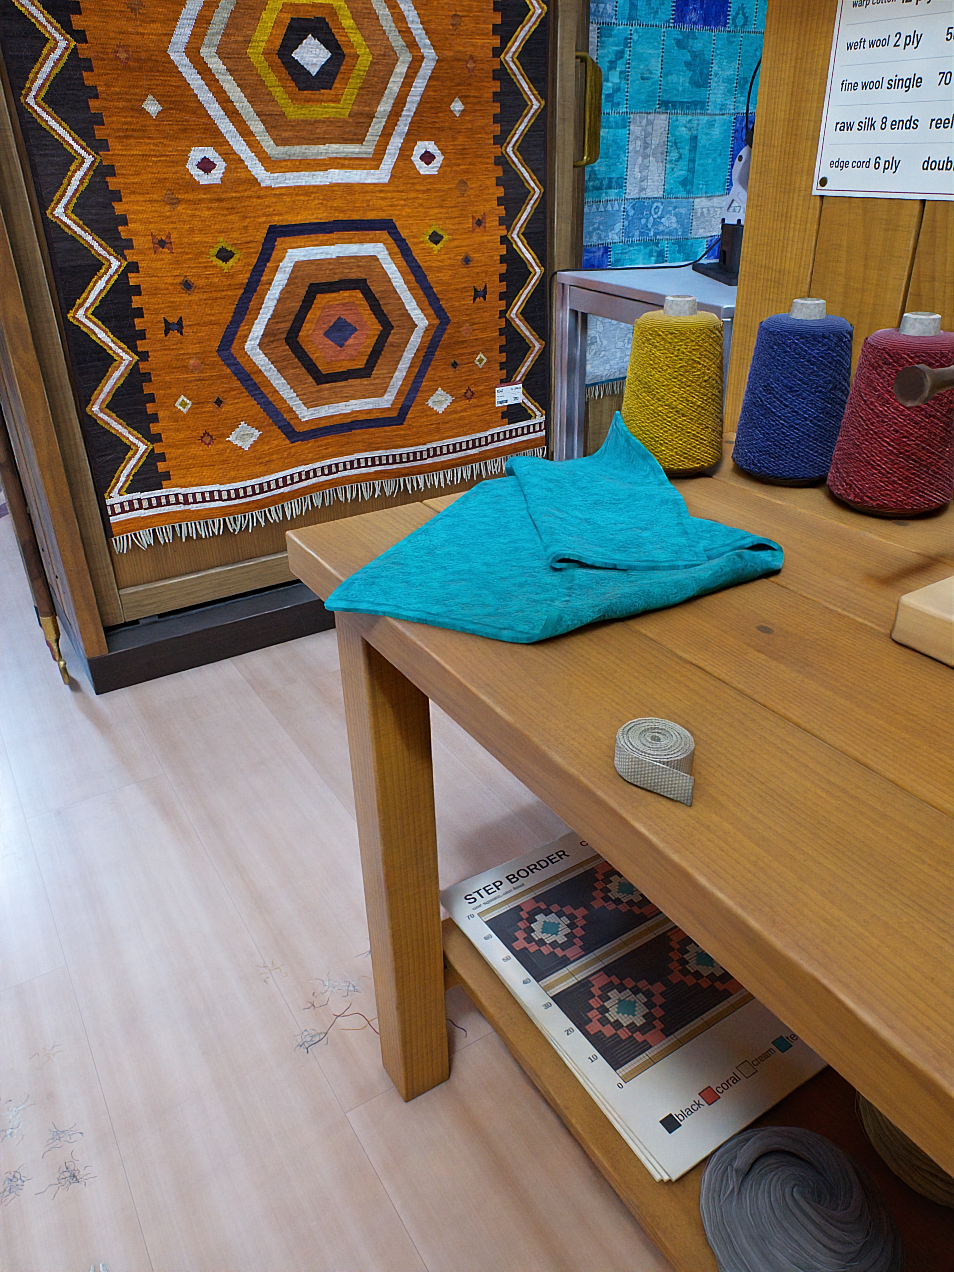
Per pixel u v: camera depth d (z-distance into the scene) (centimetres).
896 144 82.6
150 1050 117.9
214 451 195.9
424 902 98.2
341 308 198.5
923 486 79.6
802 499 87.5
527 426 237.9
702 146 272.9
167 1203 100.8
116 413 182.5
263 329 191.3
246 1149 106.1
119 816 159.5
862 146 85.4
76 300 171.2
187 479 195.1
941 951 38.7
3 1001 125.1
